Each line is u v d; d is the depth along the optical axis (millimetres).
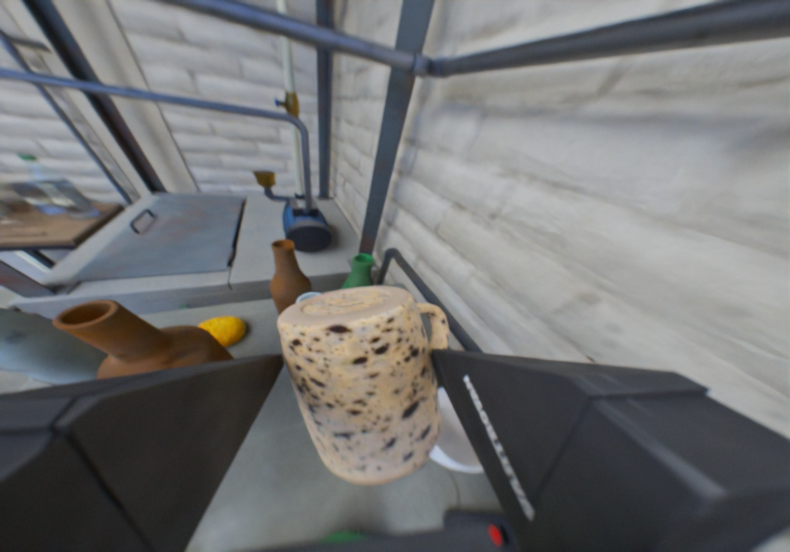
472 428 79
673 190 163
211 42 752
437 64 291
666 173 163
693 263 157
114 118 752
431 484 258
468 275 372
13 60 668
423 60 297
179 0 208
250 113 373
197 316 398
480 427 74
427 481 259
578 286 226
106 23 664
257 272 623
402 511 237
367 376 92
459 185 354
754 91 130
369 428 95
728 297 146
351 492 243
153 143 910
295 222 651
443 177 386
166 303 564
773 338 134
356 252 792
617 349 202
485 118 298
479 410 74
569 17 202
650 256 176
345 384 91
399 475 102
